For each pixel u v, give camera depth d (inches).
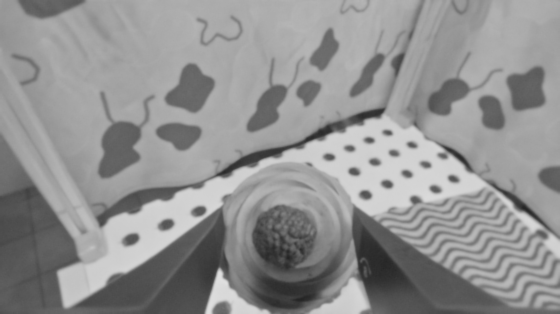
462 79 22.70
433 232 20.29
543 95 18.94
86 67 14.51
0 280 45.30
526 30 19.07
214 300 16.49
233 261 5.06
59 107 14.62
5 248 48.59
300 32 18.68
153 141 18.30
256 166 23.08
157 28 14.08
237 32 16.85
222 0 15.33
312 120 24.93
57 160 14.01
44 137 13.12
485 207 22.00
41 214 53.09
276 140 24.07
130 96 16.03
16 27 11.95
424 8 21.94
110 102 16.08
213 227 4.27
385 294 3.68
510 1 18.74
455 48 22.85
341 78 24.26
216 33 16.19
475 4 20.83
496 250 19.72
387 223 20.50
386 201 21.79
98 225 18.77
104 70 14.86
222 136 20.76
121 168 19.11
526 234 20.71
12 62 12.38
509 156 21.84
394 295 3.45
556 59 17.96
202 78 17.14
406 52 25.45
